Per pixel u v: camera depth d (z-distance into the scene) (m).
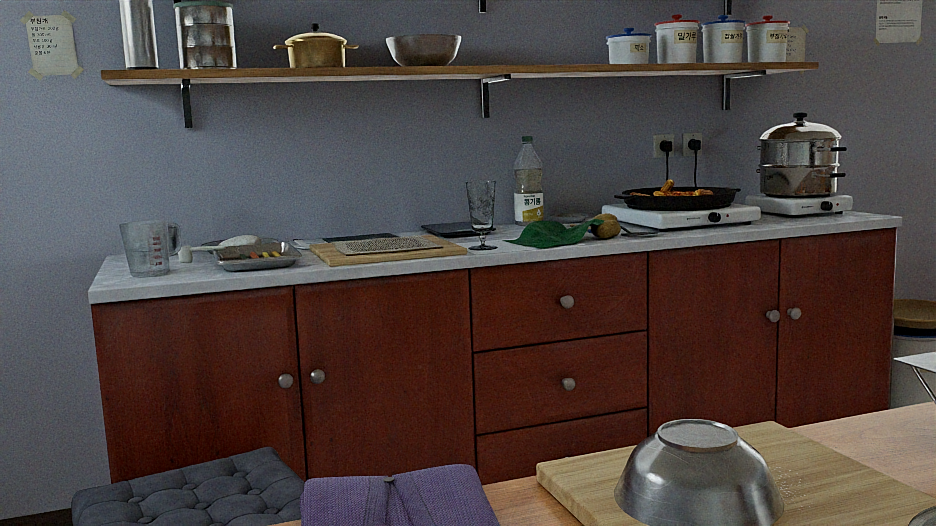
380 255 1.972
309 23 2.342
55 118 2.163
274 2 2.303
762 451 1.171
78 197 2.209
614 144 2.719
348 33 2.382
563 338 2.153
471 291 2.051
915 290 3.252
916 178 3.171
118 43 2.187
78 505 1.597
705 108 2.814
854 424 1.335
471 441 2.106
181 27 2.085
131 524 1.477
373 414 2.007
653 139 2.763
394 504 1.020
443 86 2.498
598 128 2.691
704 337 2.299
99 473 2.328
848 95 3.007
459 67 2.259
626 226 2.464
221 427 1.889
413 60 2.272
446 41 2.259
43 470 2.277
